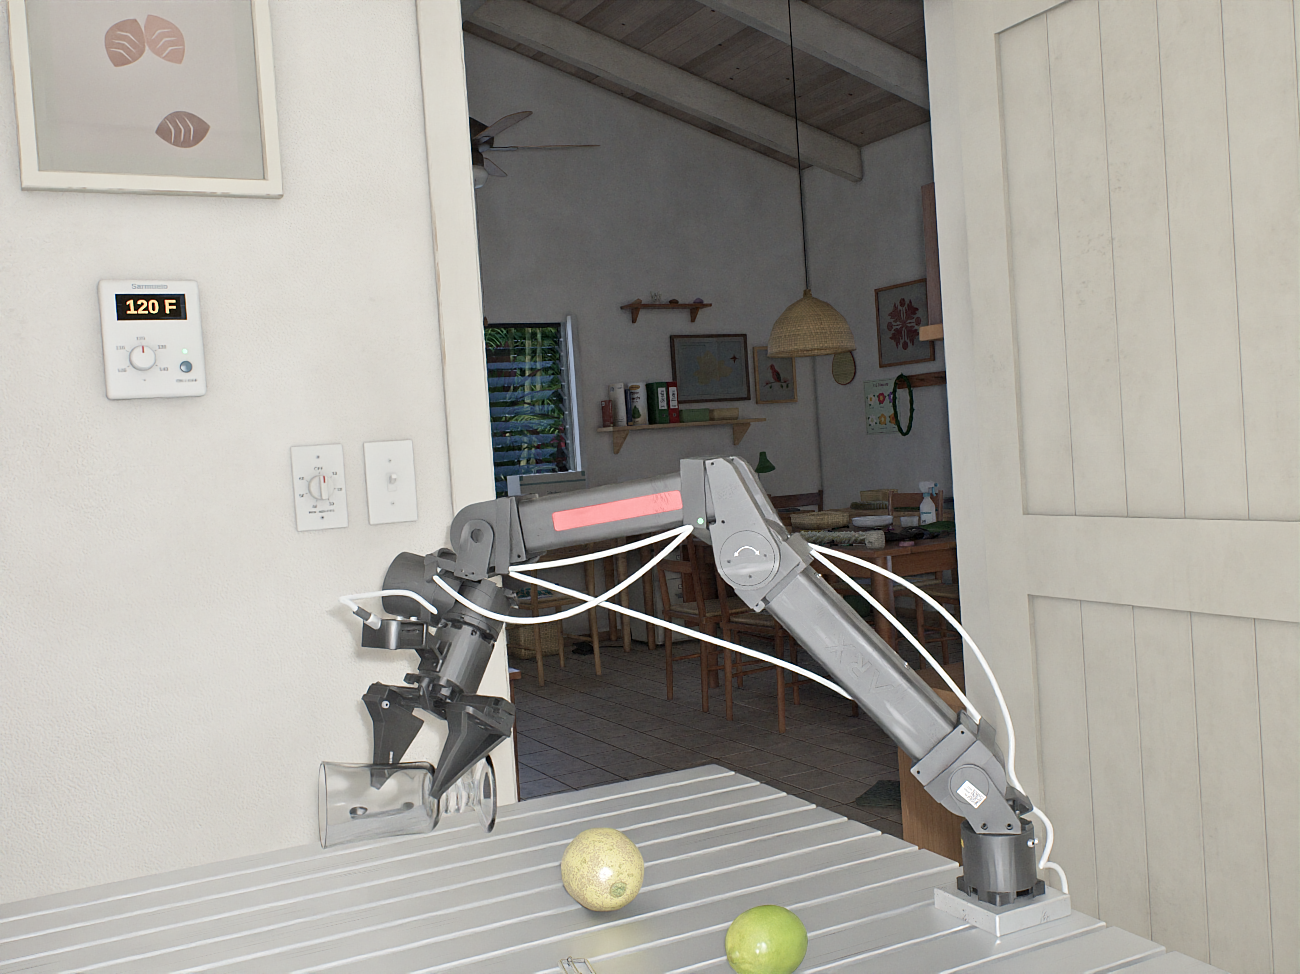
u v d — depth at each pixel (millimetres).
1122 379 2004
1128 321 1984
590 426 8031
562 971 1010
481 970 1037
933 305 2673
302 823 1705
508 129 7776
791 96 7684
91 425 1583
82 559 1577
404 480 1771
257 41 1660
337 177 1734
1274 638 1793
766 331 8683
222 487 1658
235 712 1664
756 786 1529
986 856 1059
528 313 7831
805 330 5828
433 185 1787
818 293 8763
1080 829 2157
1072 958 982
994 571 2285
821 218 8670
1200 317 1864
